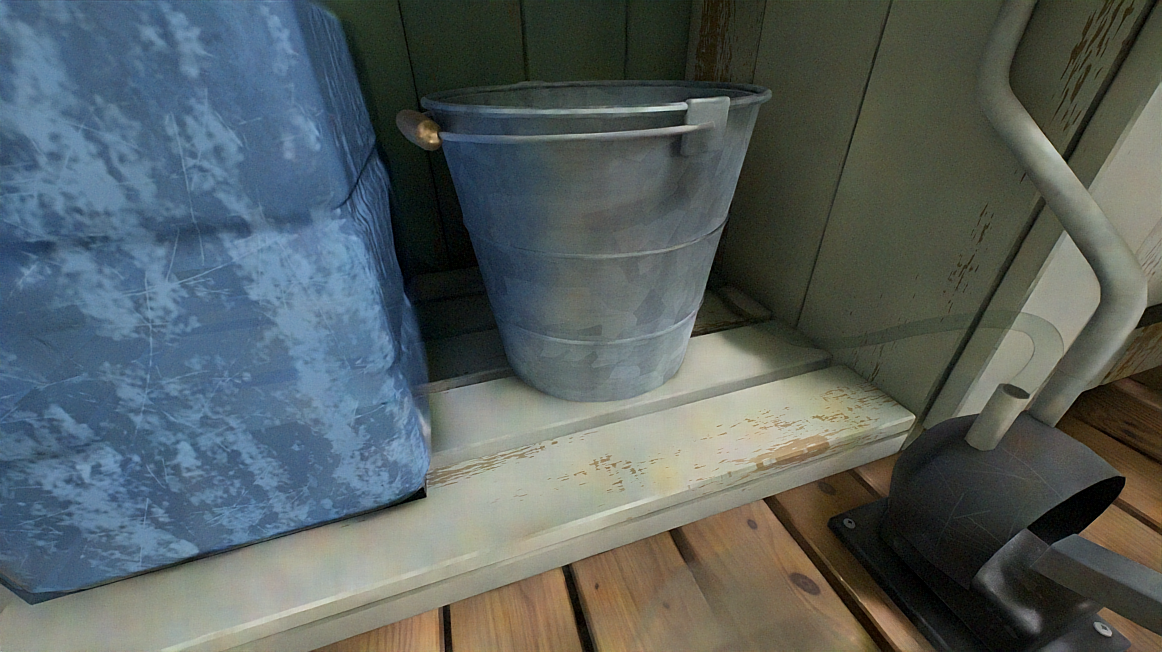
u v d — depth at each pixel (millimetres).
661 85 439
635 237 290
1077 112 250
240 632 247
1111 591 216
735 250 576
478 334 498
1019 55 269
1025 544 274
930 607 278
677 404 412
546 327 348
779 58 448
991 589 252
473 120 264
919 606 279
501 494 316
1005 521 227
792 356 450
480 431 369
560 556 309
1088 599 246
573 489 318
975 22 287
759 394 401
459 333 513
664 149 257
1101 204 263
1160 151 255
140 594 262
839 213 413
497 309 384
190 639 241
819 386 409
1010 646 244
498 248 323
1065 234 269
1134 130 237
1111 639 261
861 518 332
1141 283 211
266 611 252
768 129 481
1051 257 277
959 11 295
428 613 292
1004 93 264
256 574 270
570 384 383
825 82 402
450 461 358
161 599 259
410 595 278
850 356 431
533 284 324
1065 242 272
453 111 263
